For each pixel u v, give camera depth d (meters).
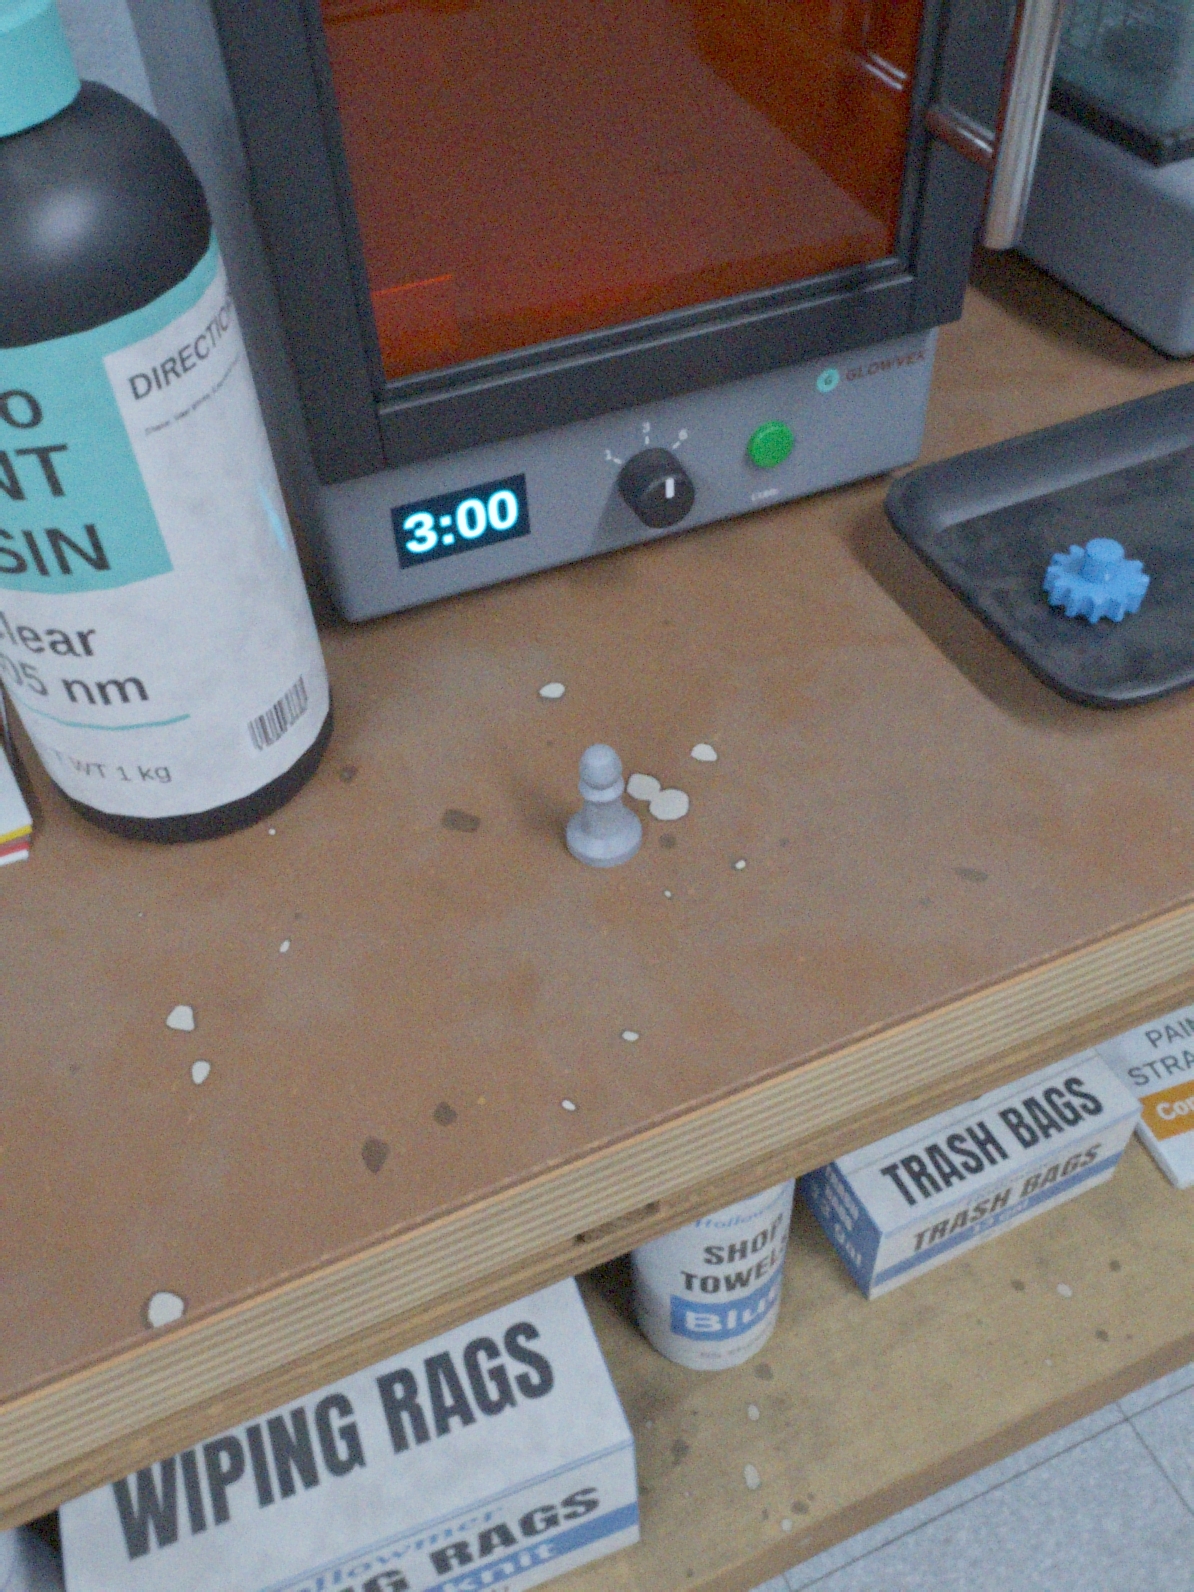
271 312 0.384
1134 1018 0.562
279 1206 0.336
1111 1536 1.076
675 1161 0.367
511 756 0.435
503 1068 0.359
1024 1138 0.969
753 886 0.396
